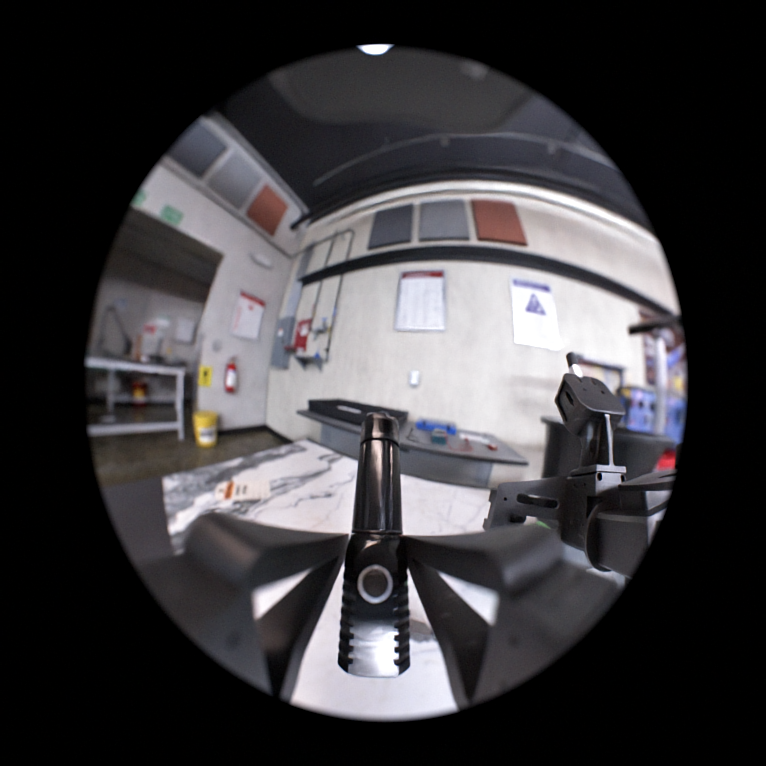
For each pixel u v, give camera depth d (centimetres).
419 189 147.8
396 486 7.9
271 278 196.9
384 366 150.3
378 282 158.9
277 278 207.6
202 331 114.9
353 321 166.6
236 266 136.9
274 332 225.8
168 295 121.4
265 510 23.1
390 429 10.4
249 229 133.6
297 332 199.0
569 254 79.1
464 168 92.0
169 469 54.5
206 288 198.4
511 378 108.7
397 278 151.1
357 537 5.8
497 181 104.0
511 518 8.6
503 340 112.4
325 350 166.0
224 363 150.4
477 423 117.5
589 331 75.4
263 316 198.9
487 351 117.5
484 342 118.7
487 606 9.5
